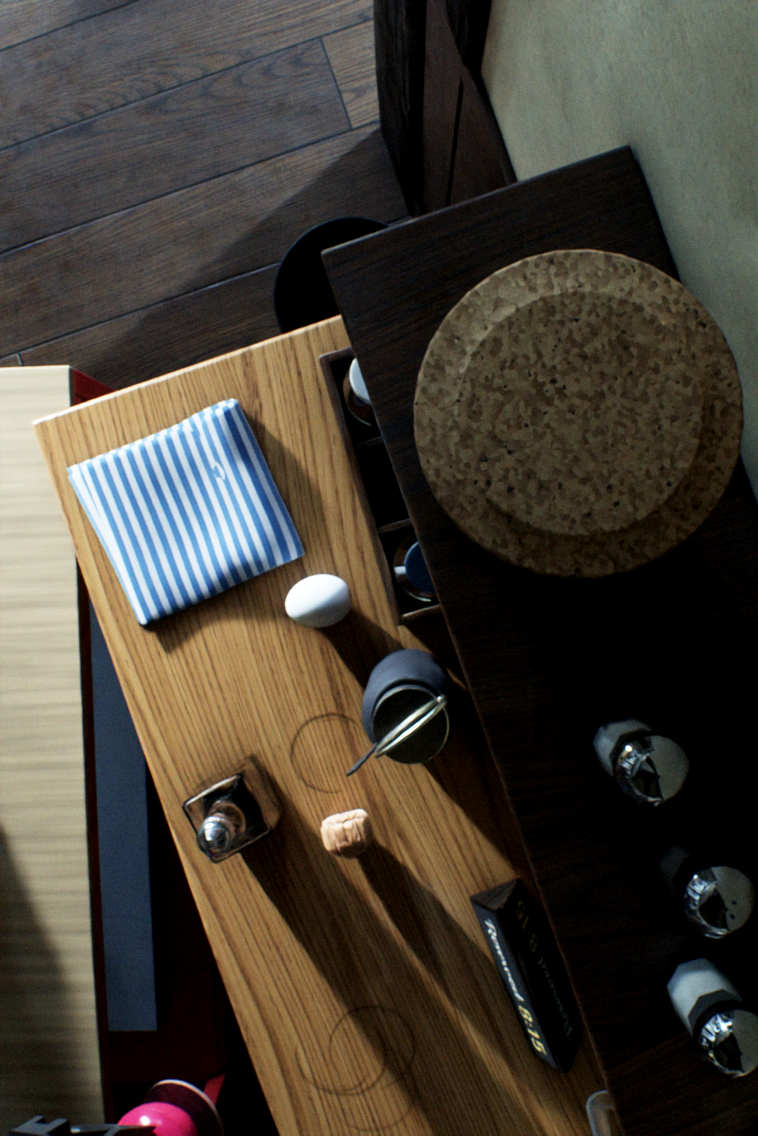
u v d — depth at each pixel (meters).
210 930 1.001
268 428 1.000
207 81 1.901
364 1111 1.000
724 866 0.551
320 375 0.999
